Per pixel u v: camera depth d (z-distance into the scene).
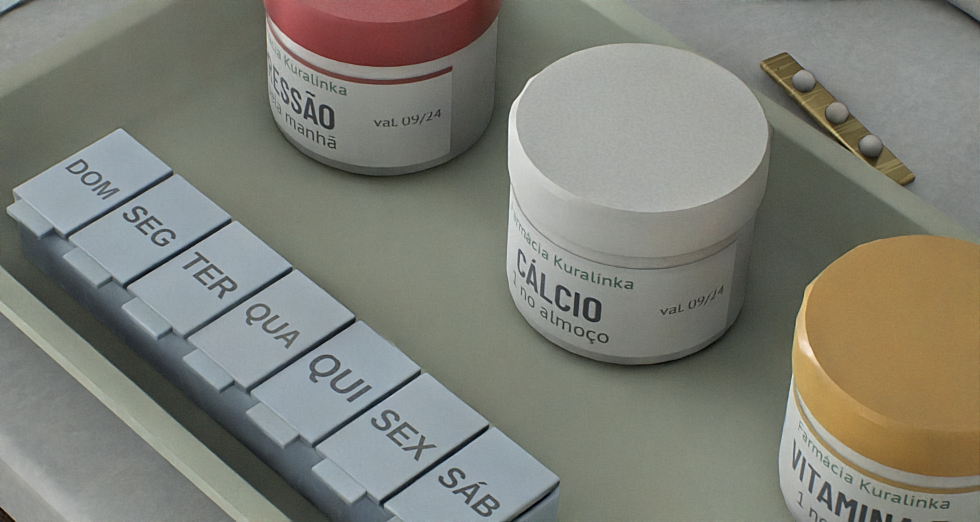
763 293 0.614
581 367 0.595
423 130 0.626
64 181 0.602
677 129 0.578
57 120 0.637
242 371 0.562
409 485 0.566
